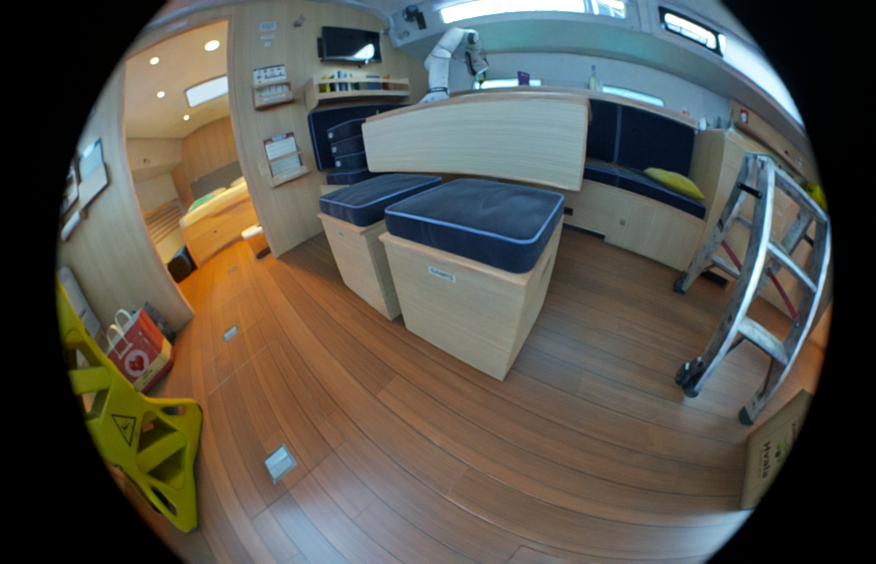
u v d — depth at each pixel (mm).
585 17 533
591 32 641
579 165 548
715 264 470
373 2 777
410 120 811
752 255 177
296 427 439
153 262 501
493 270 370
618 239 1065
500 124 625
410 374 603
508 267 351
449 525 260
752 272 173
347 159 1196
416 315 633
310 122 1102
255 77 637
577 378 527
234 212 1633
